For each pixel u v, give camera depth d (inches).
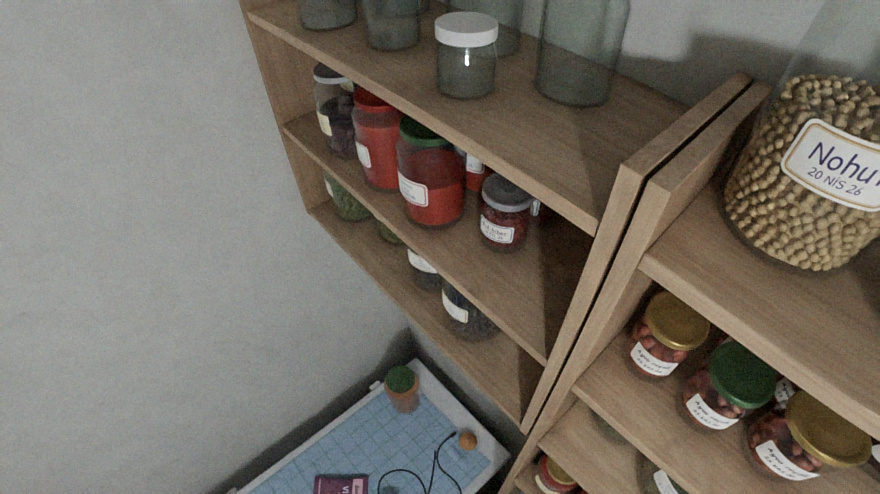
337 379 64.83
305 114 33.95
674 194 10.25
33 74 20.78
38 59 20.60
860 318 10.15
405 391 54.36
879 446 15.01
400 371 56.03
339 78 25.19
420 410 60.53
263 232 39.12
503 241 23.09
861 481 15.54
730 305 10.53
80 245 27.31
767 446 14.88
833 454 12.92
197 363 42.08
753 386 14.70
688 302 11.33
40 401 31.49
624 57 18.64
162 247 32.23
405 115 22.08
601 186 13.63
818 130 8.66
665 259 11.60
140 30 22.94
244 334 44.87
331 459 55.56
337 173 28.78
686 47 16.14
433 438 57.81
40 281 26.65
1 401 29.41
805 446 13.32
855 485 15.45
